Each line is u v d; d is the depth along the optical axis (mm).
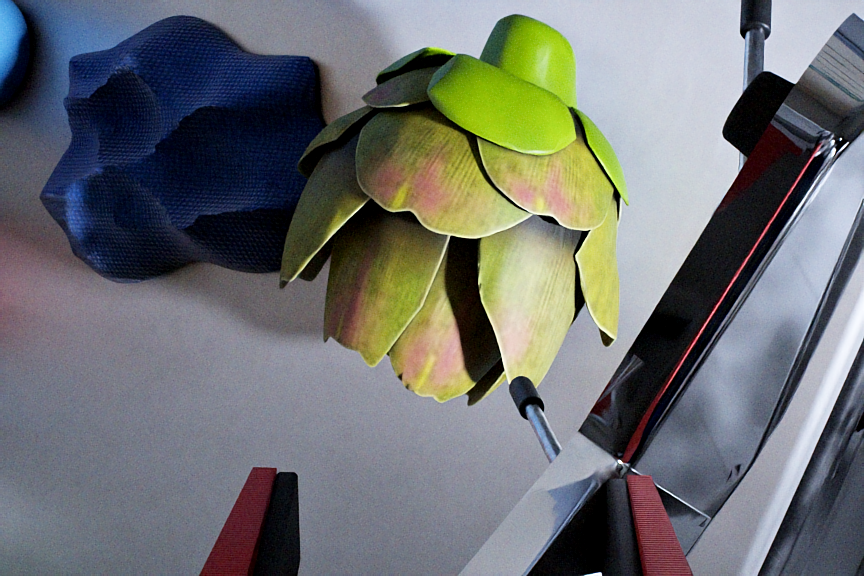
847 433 508
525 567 136
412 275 440
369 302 446
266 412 553
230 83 533
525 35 453
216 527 561
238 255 537
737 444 156
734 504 487
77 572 586
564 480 142
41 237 592
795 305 140
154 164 532
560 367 510
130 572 576
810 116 123
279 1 551
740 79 486
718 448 154
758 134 132
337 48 541
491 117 430
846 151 124
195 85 538
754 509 484
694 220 492
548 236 436
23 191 595
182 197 531
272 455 552
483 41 520
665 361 138
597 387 505
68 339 587
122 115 547
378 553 536
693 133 492
